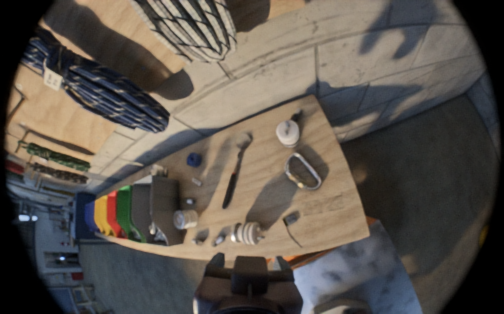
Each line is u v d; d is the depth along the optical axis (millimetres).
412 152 713
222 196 412
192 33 134
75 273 2371
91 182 720
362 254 289
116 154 499
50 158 223
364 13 187
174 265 1167
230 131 479
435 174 579
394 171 748
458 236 318
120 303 1300
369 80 394
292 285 98
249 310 65
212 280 101
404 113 696
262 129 433
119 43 156
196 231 407
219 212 399
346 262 300
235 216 377
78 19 77
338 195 296
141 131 421
